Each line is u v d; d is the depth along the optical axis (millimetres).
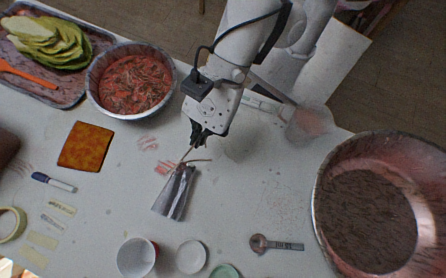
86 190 616
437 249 558
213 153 656
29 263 558
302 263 570
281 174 640
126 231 585
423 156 561
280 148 664
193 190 621
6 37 764
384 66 1659
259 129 682
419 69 1657
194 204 610
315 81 808
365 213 609
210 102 425
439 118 1536
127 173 632
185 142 664
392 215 608
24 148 649
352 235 591
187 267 550
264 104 691
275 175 639
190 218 599
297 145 668
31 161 638
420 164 578
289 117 696
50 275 551
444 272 519
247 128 682
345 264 566
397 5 1268
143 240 530
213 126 446
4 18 711
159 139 666
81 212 598
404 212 612
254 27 334
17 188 614
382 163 630
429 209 592
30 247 569
